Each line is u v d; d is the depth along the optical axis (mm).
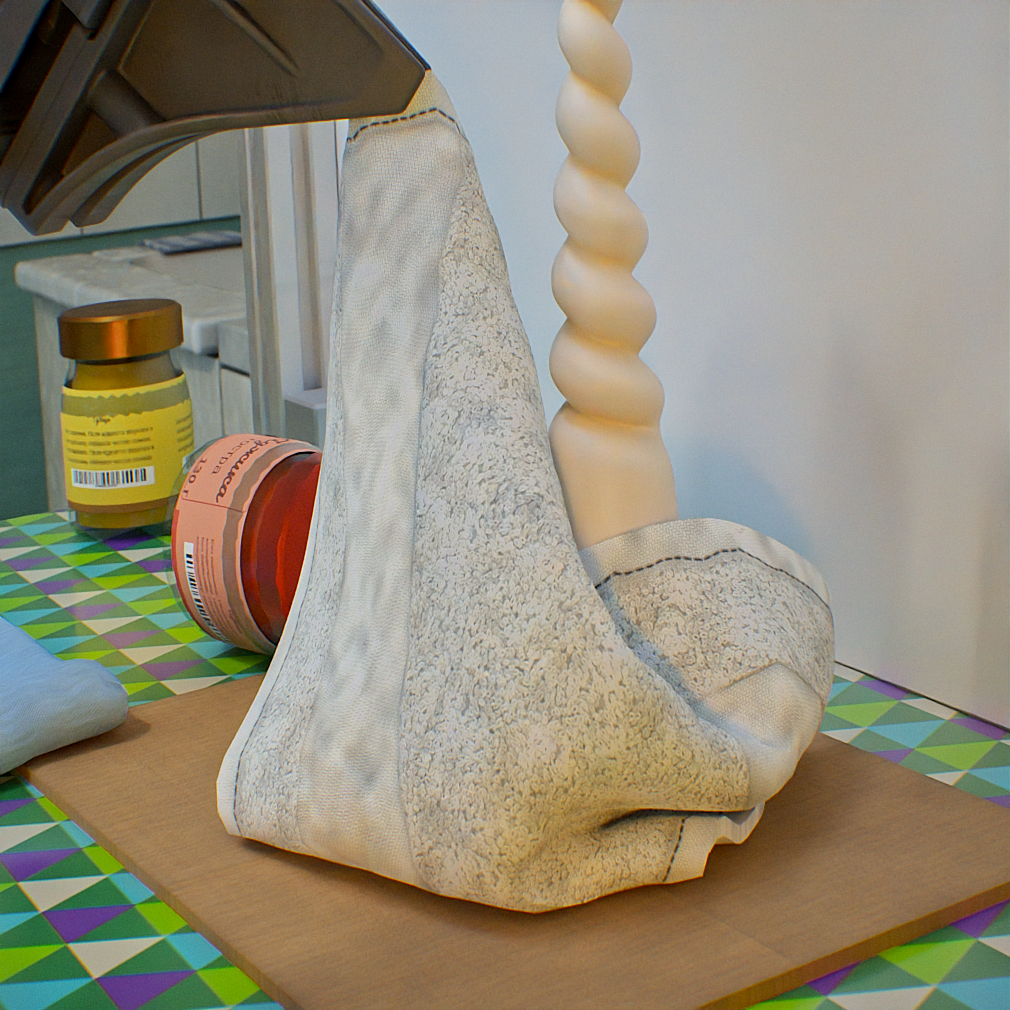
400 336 571
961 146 634
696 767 525
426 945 519
